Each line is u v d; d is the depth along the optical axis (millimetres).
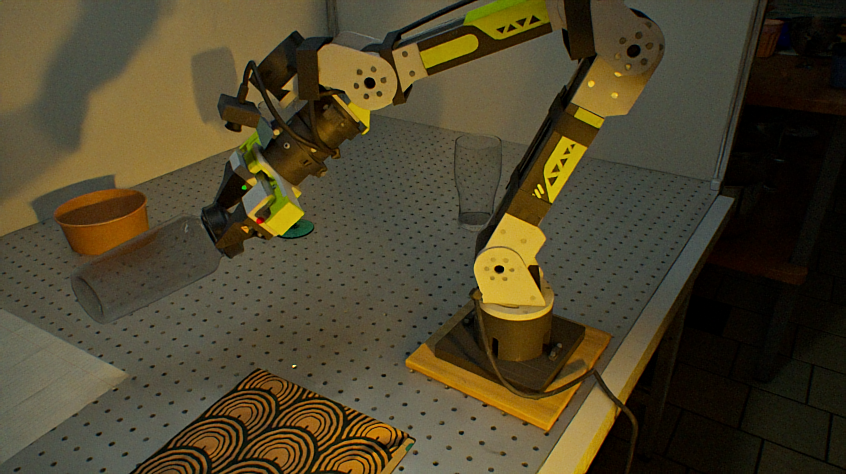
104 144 1209
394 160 1374
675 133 1226
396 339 809
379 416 688
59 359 791
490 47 565
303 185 1264
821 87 1466
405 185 1250
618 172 1279
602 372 746
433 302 882
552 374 707
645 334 809
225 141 1447
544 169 615
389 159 1380
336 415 687
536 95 1369
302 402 706
